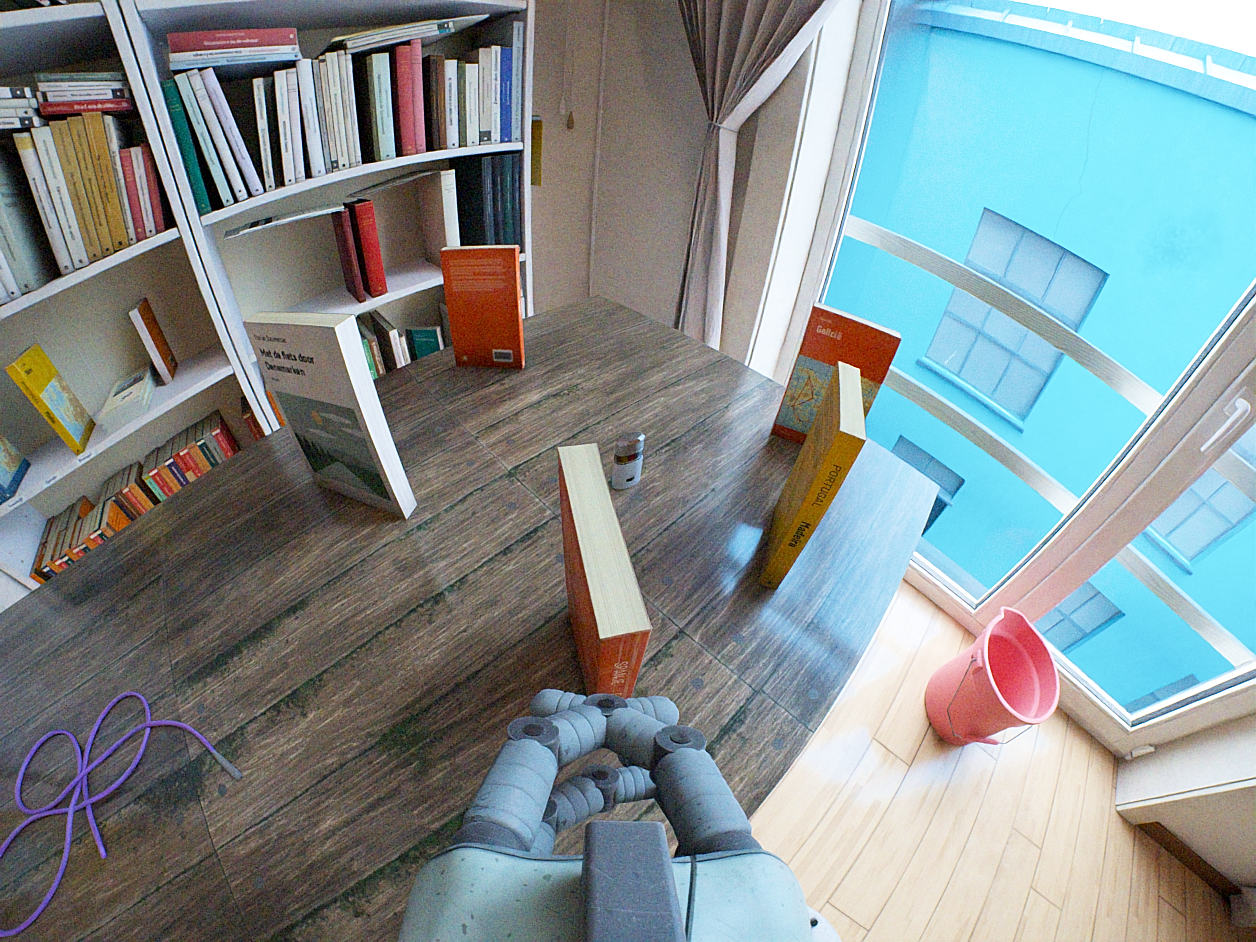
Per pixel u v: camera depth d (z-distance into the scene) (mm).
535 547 441
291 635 332
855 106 684
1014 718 650
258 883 168
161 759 205
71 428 367
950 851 651
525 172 810
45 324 325
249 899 157
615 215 1209
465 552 428
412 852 224
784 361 1277
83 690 212
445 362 681
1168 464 478
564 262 1336
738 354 1146
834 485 312
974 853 632
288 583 371
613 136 1031
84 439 401
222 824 190
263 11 278
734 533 472
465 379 646
